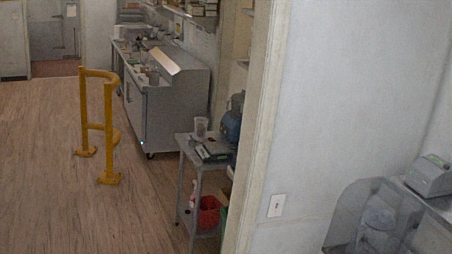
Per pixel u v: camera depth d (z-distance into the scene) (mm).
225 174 4386
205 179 4289
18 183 4180
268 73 1332
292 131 1465
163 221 3613
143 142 4569
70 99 6583
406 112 1526
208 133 3204
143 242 3345
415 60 1416
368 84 1429
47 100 6542
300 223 1696
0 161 4618
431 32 1369
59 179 4267
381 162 1626
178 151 4889
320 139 1505
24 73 7542
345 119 1484
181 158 3228
